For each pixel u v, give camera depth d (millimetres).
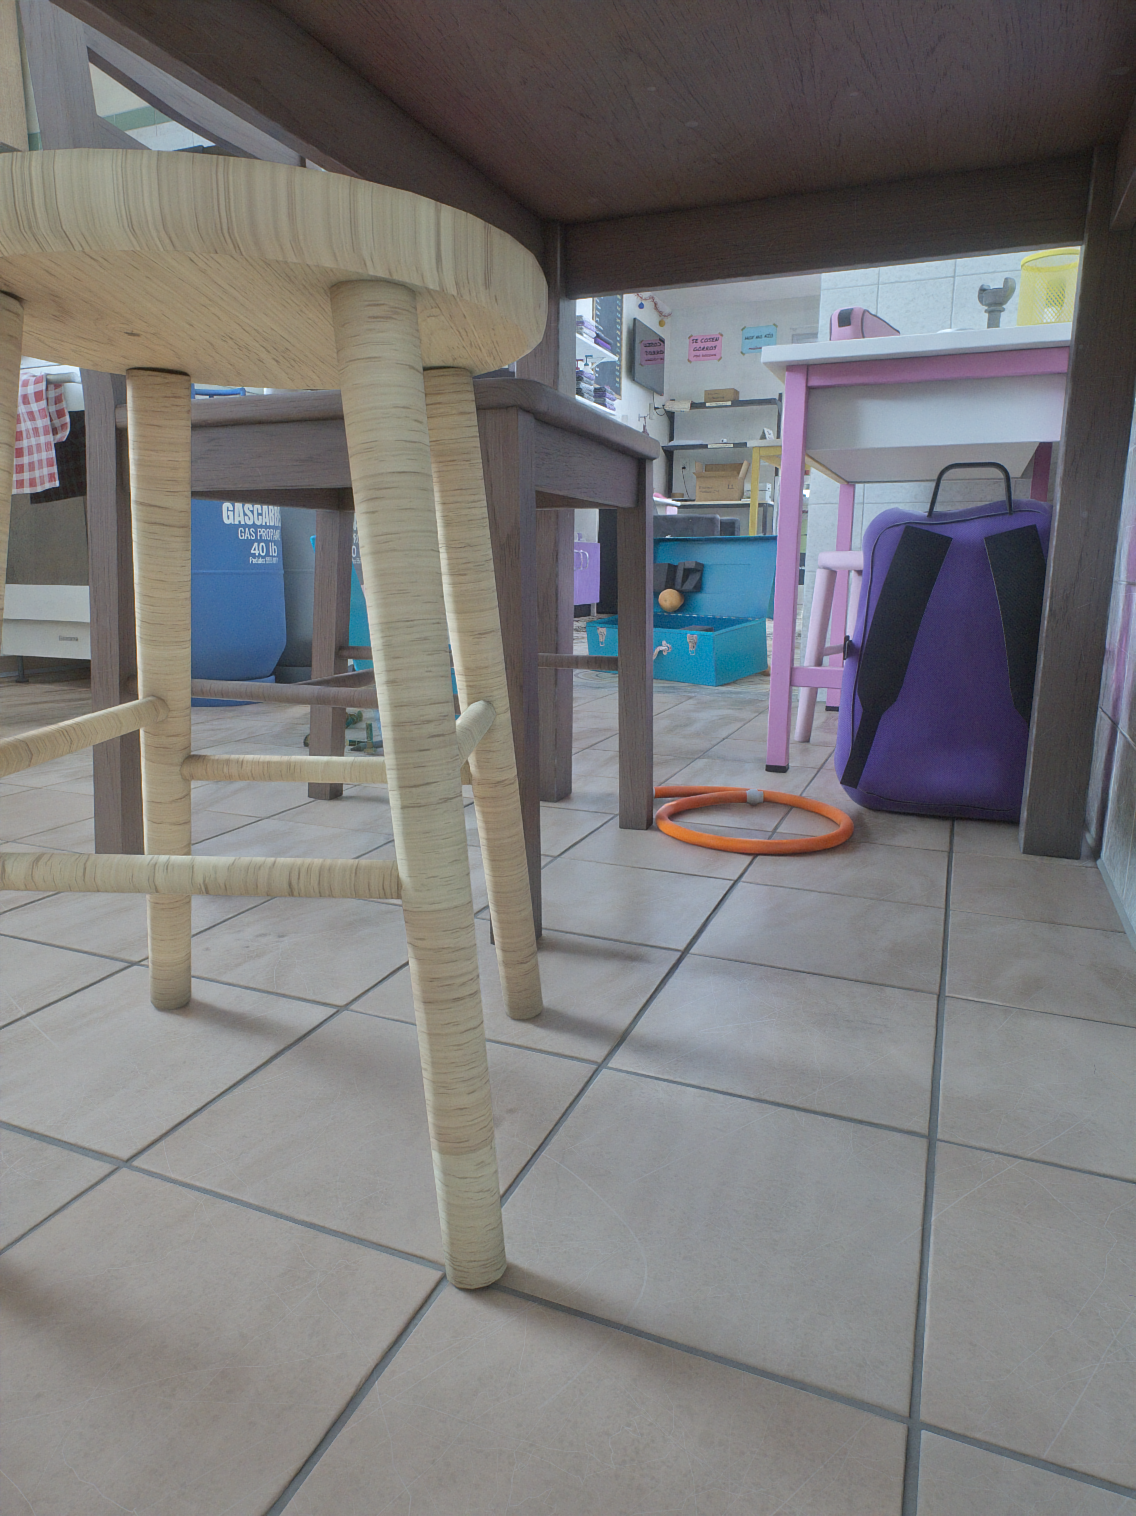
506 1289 430
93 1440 354
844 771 1221
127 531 893
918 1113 568
